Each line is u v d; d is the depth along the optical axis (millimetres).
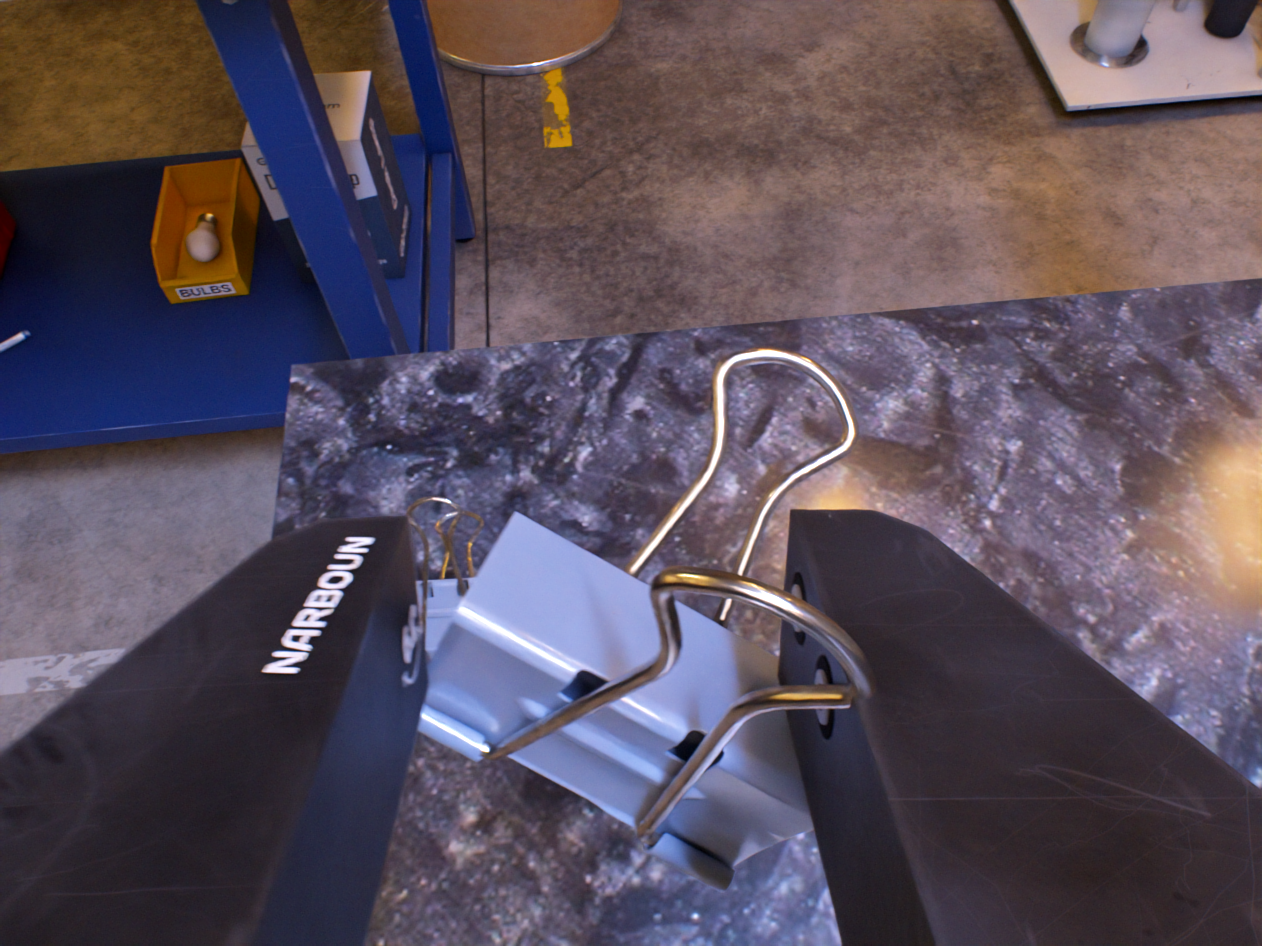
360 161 1171
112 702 87
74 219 1422
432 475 461
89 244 1393
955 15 1949
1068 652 93
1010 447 459
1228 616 411
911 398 476
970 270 1582
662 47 1922
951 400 475
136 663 92
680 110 1818
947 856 71
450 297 1337
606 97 1845
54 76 1936
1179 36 1812
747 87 1848
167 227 1337
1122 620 412
